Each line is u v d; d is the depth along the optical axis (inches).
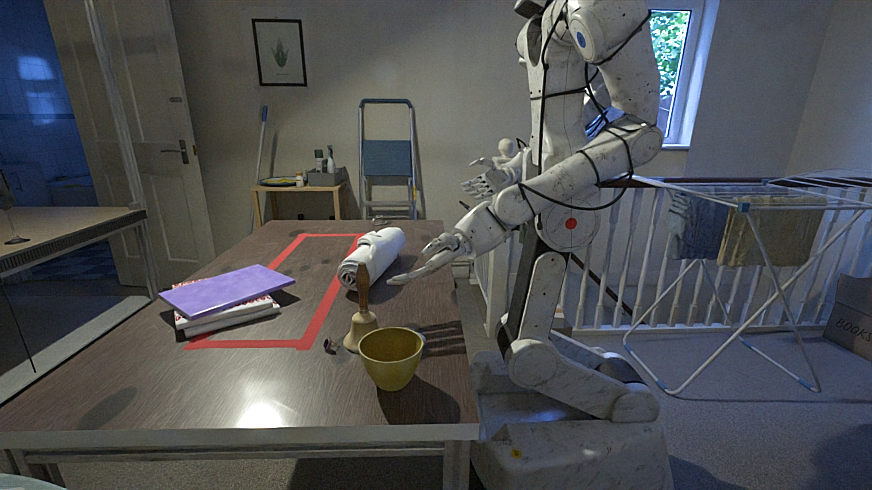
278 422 21.80
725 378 76.74
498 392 54.45
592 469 41.36
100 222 70.79
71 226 68.03
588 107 49.35
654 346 87.21
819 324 94.43
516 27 101.74
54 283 116.94
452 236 30.66
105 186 105.18
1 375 61.47
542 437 43.17
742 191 72.77
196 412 22.48
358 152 109.77
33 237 61.95
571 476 40.95
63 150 164.50
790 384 75.16
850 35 100.08
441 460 58.12
